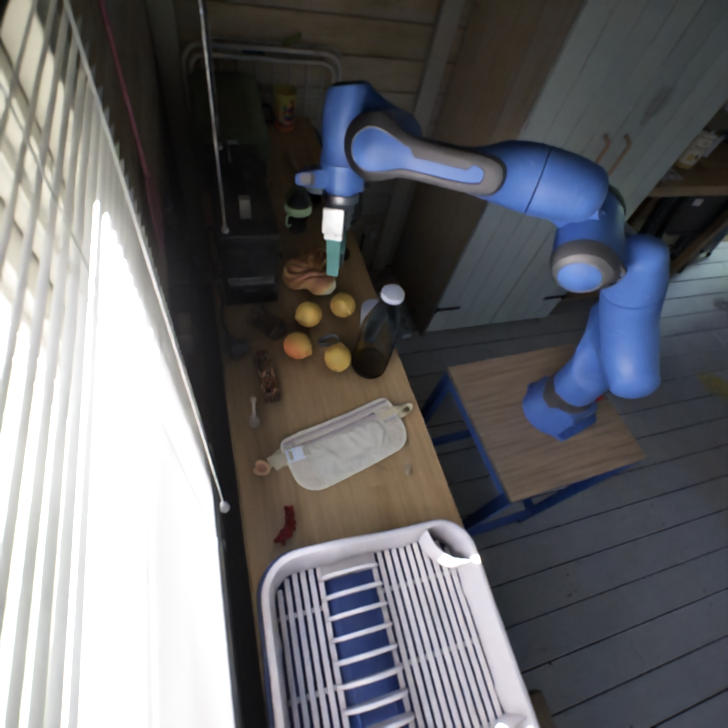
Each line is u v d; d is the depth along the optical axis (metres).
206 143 1.160
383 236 2.296
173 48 1.365
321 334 1.066
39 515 0.111
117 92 0.601
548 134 1.401
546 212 0.711
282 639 0.708
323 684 0.685
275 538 0.782
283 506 0.827
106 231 0.231
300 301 1.112
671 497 2.023
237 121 1.217
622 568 1.796
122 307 0.231
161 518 0.263
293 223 1.202
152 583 0.214
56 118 0.279
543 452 1.172
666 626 1.700
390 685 0.700
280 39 1.447
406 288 2.384
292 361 1.008
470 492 1.861
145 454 0.237
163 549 0.254
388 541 0.764
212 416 1.833
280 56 1.489
